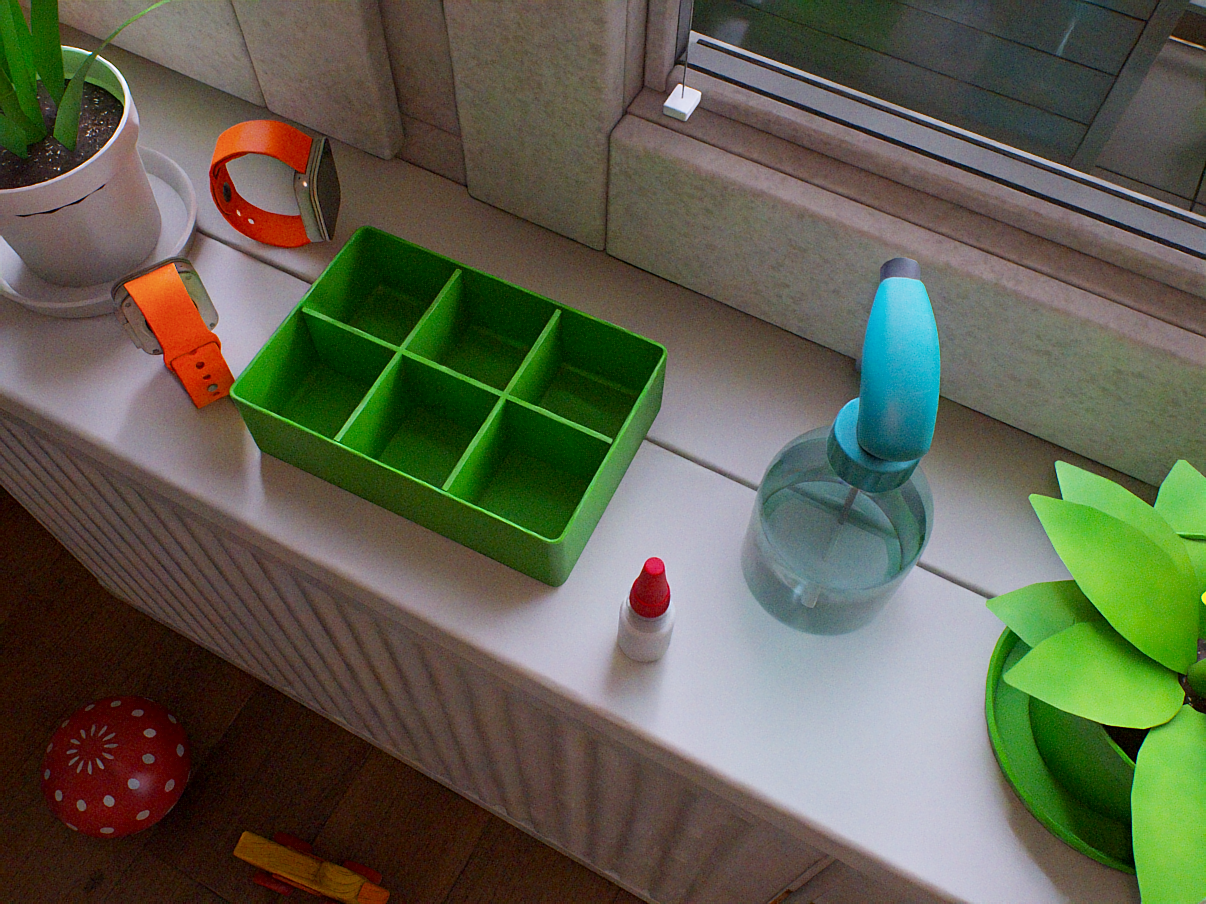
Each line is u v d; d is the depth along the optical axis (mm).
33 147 508
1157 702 374
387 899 1127
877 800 438
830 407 535
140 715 1193
